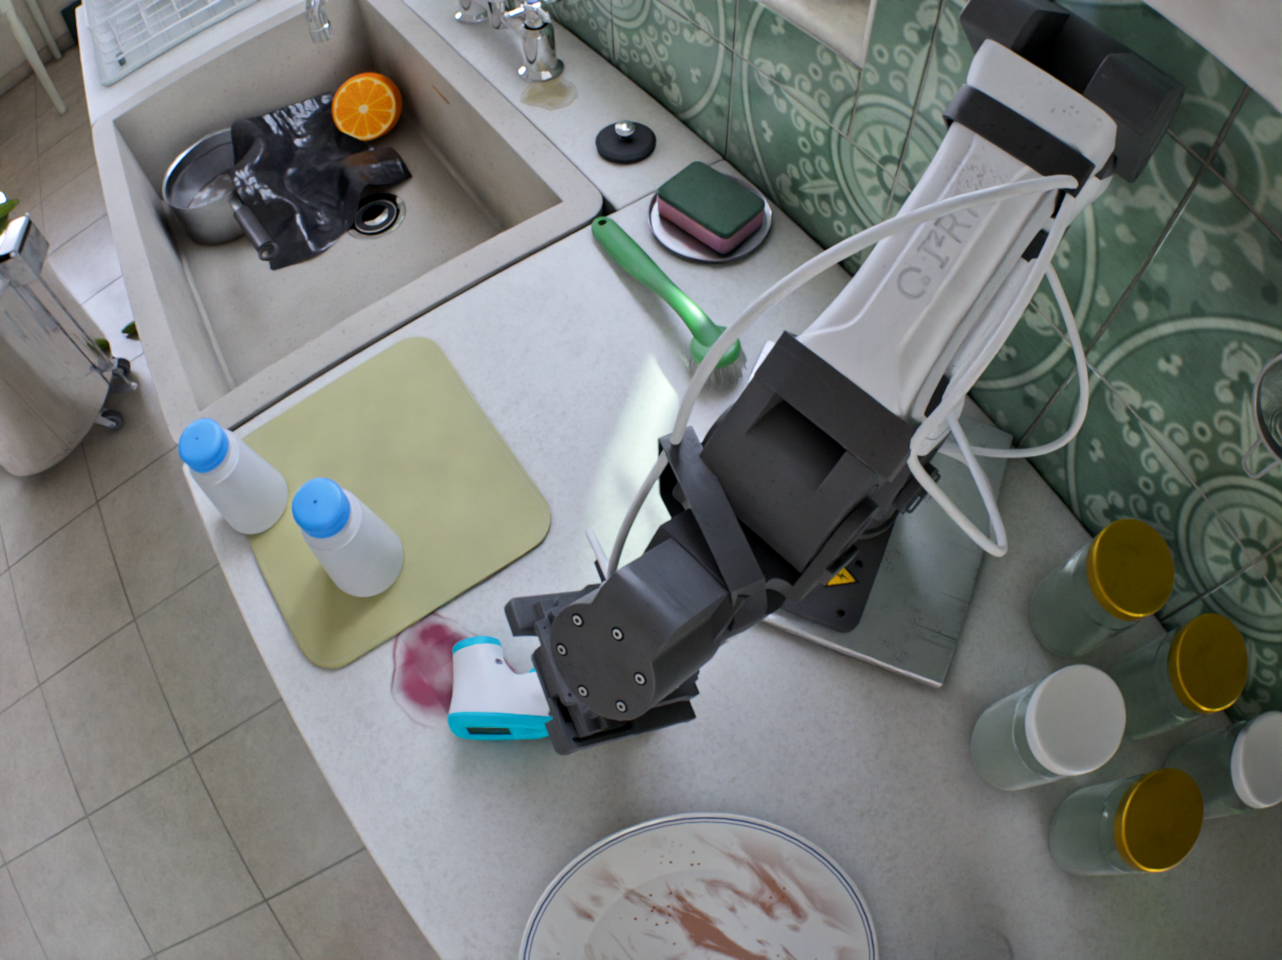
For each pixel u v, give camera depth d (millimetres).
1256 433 407
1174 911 455
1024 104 283
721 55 704
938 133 535
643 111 841
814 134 662
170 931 1192
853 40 567
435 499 634
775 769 539
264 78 1027
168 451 1689
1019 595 590
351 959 1199
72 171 2201
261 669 1460
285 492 632
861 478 334
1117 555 483
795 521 350
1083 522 617
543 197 817
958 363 424
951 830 510
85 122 2333
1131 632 569
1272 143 302
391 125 1055
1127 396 505
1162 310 438
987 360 303
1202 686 436
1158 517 529
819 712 557
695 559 361
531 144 815
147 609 1513
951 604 578
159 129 971
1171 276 418
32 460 1509
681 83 791
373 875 1280
